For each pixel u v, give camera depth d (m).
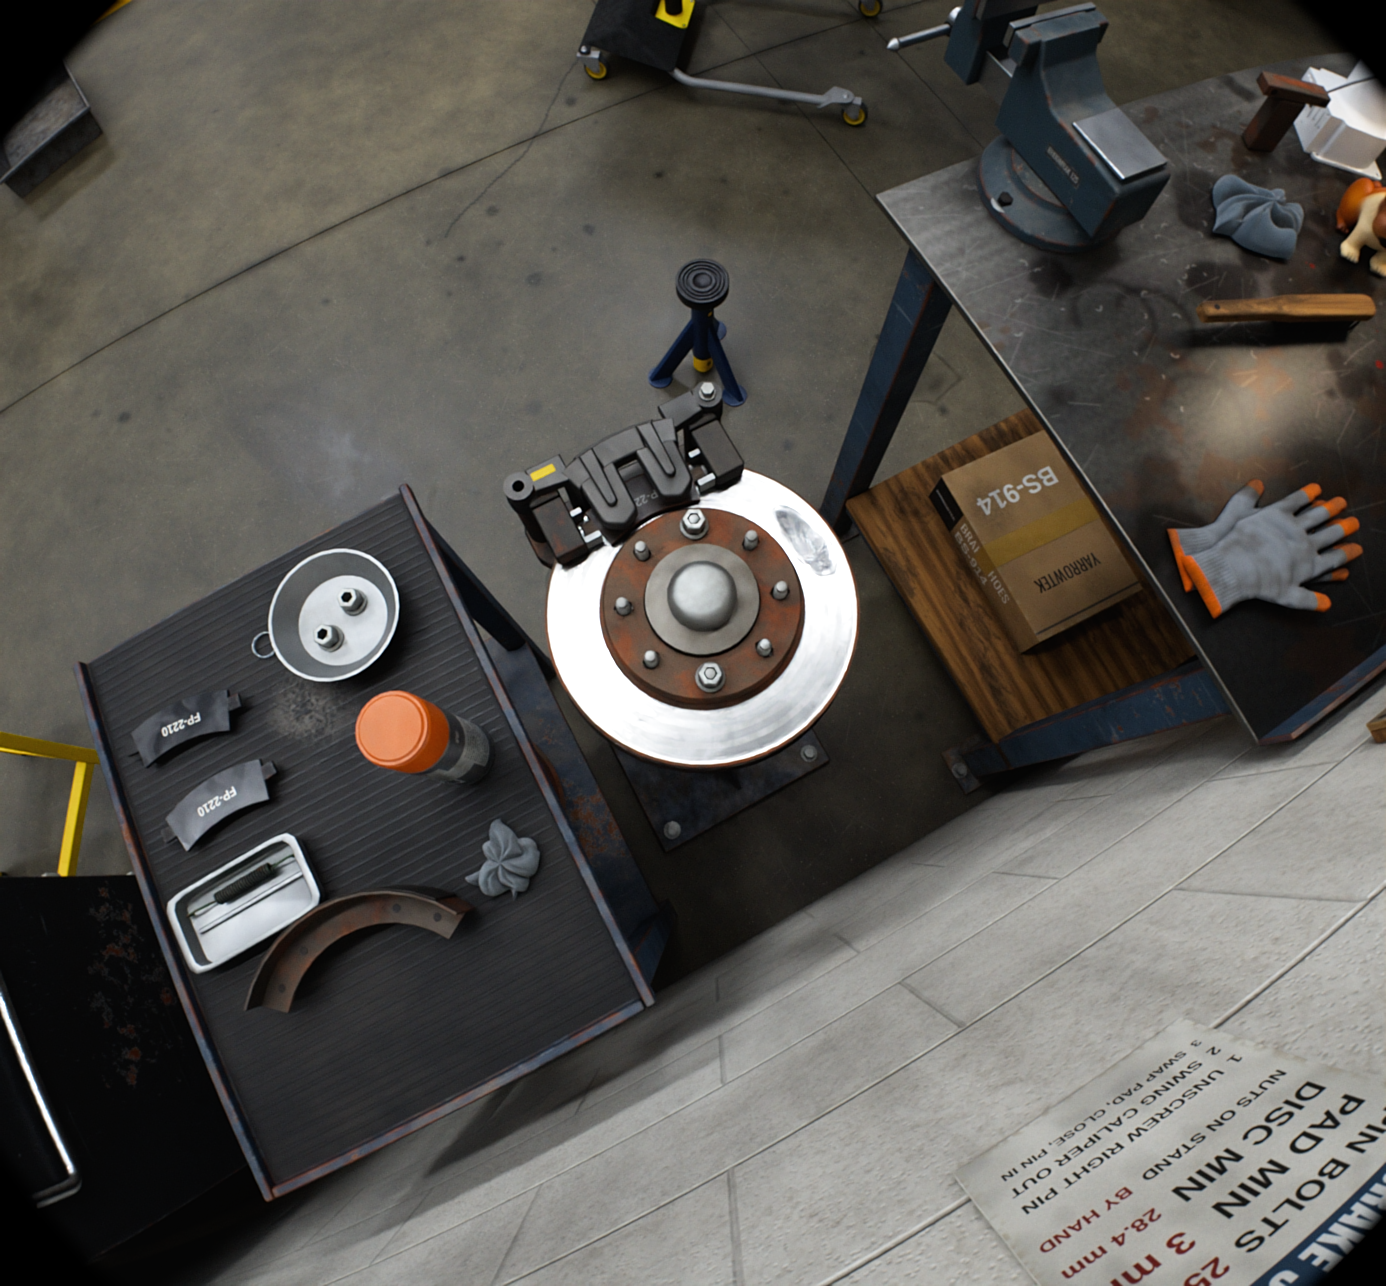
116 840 1.558
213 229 1.953
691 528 0.784
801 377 1.832
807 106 2.051
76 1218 0.640
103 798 1.579
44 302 1.907
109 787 0.788
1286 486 0.788
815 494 1.758
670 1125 0.688
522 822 0.798
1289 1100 0.270
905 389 1.169
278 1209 1.167
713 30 2.130
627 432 0.812
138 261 1.932
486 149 2.009
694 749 0.773
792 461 1.778
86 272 1.928
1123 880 0.661
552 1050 0.731
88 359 1.855
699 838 1.571
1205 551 0.742
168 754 0.810
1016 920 0.728
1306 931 0.394
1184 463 0.793
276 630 0.814
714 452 0.822
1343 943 0.359
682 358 1.768
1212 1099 0.303
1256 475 0.791
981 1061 0.485
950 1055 0.520
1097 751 1.382
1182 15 2.212
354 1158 0.703
